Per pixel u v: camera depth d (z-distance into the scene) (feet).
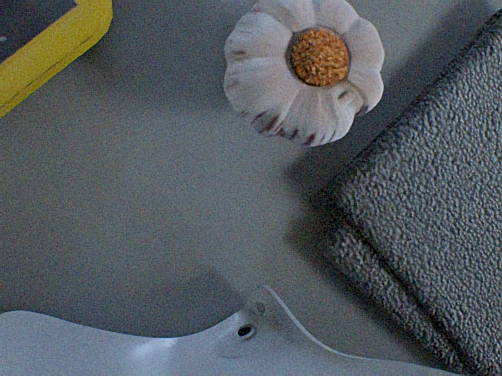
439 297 0.820
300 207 0.820
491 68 0.830
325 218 0.814
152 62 0.774
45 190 0.748
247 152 0.803
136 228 0.774
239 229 0.803
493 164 0.837
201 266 0.793
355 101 0.663
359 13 0.833
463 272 0.829
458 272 0.827
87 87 0.757
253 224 0.806
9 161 0.738
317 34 0.633
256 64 0.633
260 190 0.808
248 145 0.803
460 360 0.843
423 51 0.855
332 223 0.807
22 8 0.645
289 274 0.818
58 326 0.740
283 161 0.813
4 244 0.738
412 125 0.804
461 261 0.828
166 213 0.782
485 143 0.833
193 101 0.786
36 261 0.747
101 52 0.760
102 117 0.762
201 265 0.793
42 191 0.747
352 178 0.788
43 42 0.650
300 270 0.822
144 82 0.772
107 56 0.761
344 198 0.785
